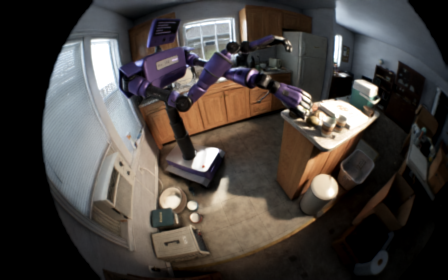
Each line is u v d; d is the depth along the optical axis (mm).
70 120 238
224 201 1410
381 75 2690
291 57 2192
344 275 520
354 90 1049
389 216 525
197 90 766
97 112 580
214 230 1132
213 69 710
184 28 1624
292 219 1199
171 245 739
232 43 668
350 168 1568
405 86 1778
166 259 700
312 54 2030
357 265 529
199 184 1495
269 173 1694
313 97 2684
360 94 990
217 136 2310
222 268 800
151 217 997
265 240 1045
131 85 617
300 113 858
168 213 996
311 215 1190
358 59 3326
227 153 1996
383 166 1498
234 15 1746
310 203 1078
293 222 1170
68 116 212
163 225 890
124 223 544
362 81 1024
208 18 1621
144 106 1575
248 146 2094
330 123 796
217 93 2002
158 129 1872
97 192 402
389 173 1358
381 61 2324
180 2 1159
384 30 1098
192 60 1081
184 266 752
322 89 2683
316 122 855
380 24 957
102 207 399
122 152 910
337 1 985
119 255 262
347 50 3220
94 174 439
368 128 2323
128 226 540
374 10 621
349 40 2995
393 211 729
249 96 2284
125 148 986
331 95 3211
